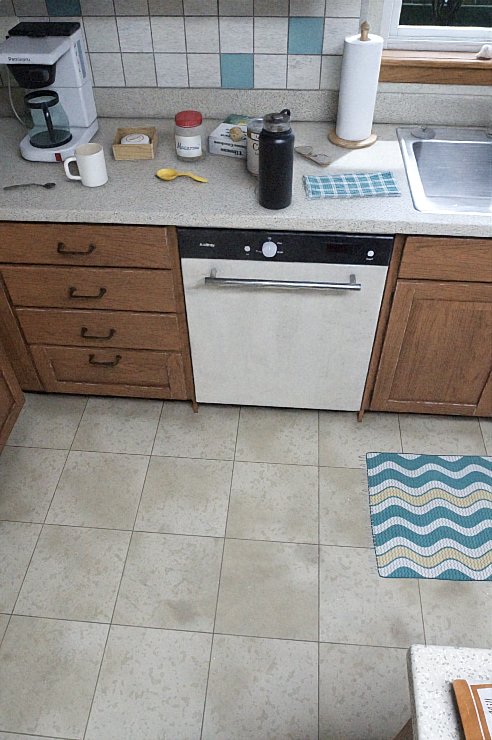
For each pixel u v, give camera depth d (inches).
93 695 61.50
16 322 77.46
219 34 70.86
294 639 65.35
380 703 60.57
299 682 62.17
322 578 70.33
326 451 83.53
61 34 64.76
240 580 70.31
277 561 71.96
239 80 74.50
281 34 70.16
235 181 65.84
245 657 64.07
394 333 72.02
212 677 62.66
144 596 69.07
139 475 81.12
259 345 75.59
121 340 77.04
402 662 63.40
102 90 76.32
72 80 68.60
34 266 69.72
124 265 68.14
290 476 80.66
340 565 71.45
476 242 61.86
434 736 27.57
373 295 68.18
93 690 61.85
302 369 78.07
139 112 78.05
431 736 27.58
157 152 71.29
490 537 73.52
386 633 65.62
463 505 76.83
